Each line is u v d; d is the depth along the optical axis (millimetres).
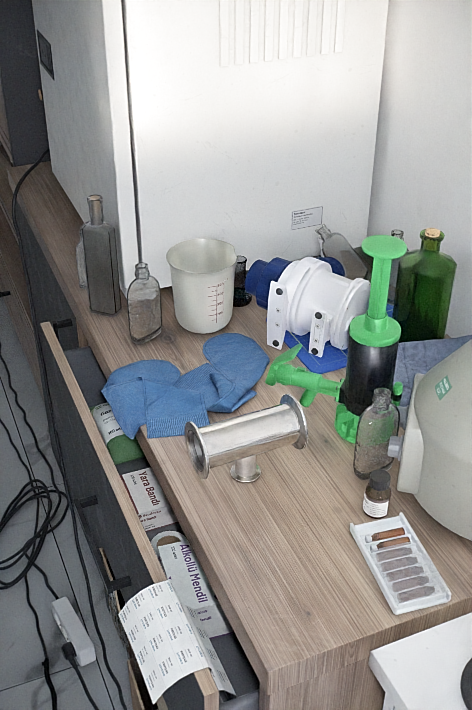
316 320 1324
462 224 1338
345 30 1353
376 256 1062
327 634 957
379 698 1047
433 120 1346
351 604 991
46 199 1853
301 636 955
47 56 1619
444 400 1031
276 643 947
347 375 1187
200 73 1298
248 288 1430
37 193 1878
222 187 1418
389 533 1060
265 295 1396
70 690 1932
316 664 947
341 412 1244
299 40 1329
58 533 2317
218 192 1420
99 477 1298
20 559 2242
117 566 1335
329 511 1110
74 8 1347
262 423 1113
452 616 1007
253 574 1026
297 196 1485
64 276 1589
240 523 1093
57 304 1750
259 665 941
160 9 1223
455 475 1014
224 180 1413
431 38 1302
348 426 1212
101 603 2129
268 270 1396
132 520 1163
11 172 1969
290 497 1131
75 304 1523
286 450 1205
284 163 1440
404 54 1377
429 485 1063
